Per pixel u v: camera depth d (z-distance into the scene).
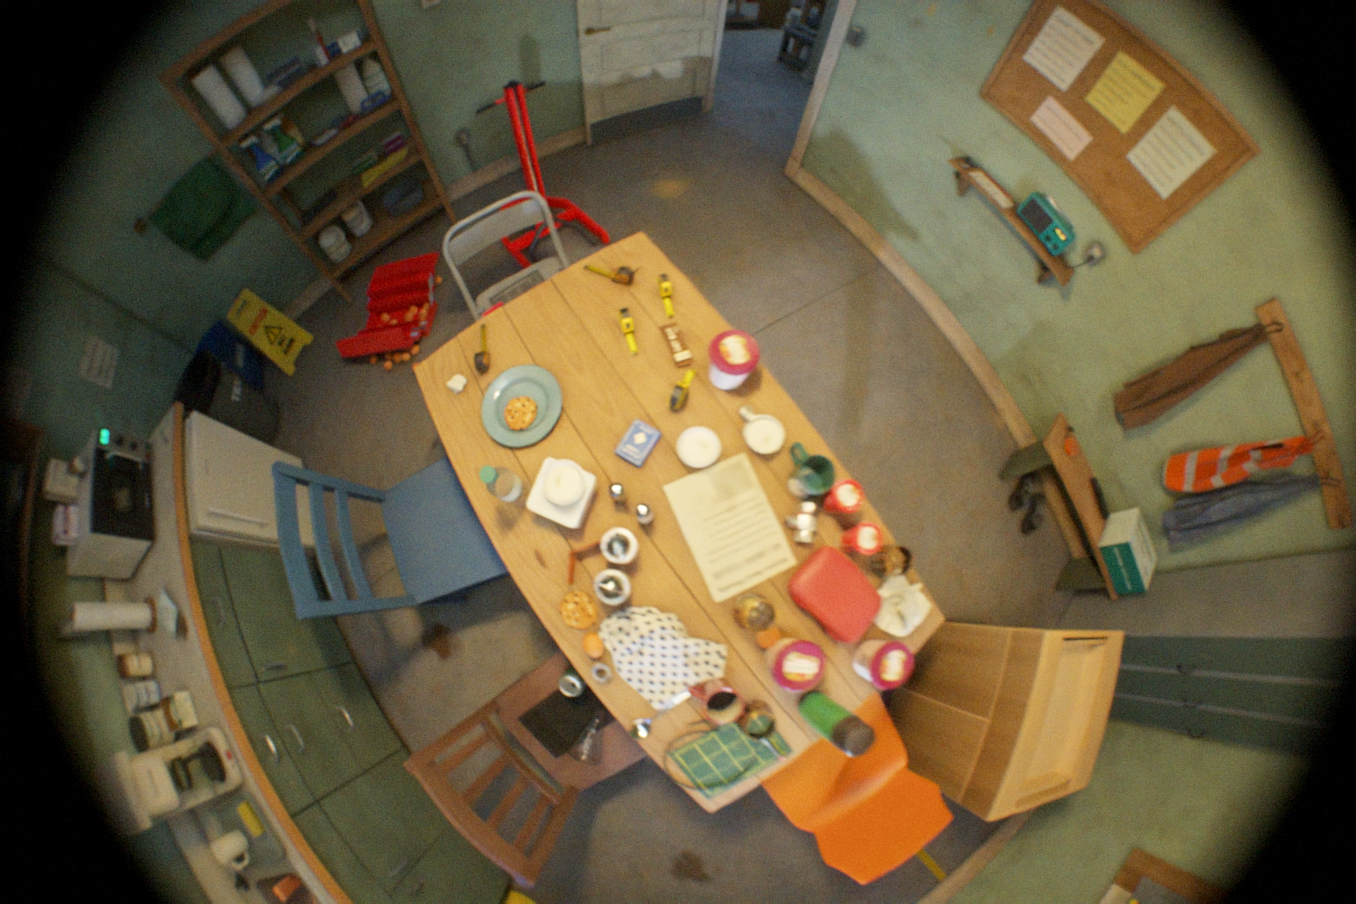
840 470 0.970
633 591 0.856
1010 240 1.328
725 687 0.726
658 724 0.771
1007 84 0.800
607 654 0.810
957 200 1.452
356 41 0.647
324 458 1.546
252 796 0.357
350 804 0.644
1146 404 0.916
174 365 0.955
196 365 0.984
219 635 0.568
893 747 1.008
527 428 0.929
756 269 2.032
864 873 0.618
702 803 0.712
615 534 0.766
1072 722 0.756
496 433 0.906
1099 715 0.668
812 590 0.813
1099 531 1.313
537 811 0.725
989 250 1.472
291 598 1.032
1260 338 0.372
